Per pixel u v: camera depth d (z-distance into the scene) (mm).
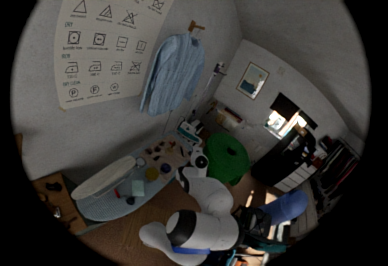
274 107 1809
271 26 863
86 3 145
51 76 158
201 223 123
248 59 1968
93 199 243
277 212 520
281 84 1676
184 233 95
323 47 401
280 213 473
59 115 232
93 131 452
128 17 320
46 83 143
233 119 1846
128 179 488
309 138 1117
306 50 700
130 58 460
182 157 847
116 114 567
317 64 689
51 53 127
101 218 174
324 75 685
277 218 450
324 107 1086
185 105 1440
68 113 278
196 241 81
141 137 961
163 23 481
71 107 286
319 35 351
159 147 842
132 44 422
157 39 523
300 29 519
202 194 225
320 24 257
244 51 1976
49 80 154
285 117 1687
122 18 302
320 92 1135
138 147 1014
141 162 618
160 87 630
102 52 322
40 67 100
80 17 161
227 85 2321
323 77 739
